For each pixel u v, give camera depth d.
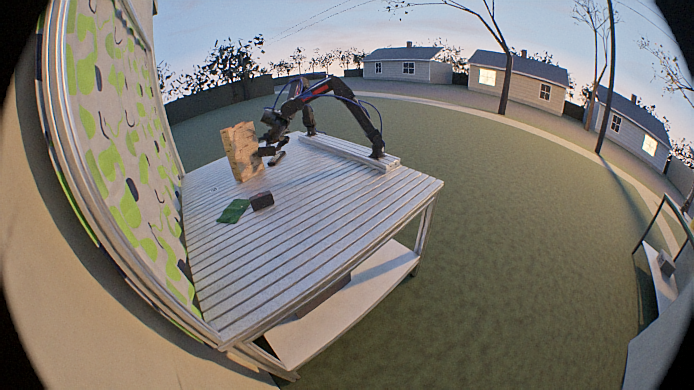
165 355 0.213
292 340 0.761
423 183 0.889
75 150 0.082
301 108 0.796
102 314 0.112
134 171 0.361
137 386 0.091
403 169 1.006
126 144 0.325
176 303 0.251
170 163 0.943
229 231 0.680
